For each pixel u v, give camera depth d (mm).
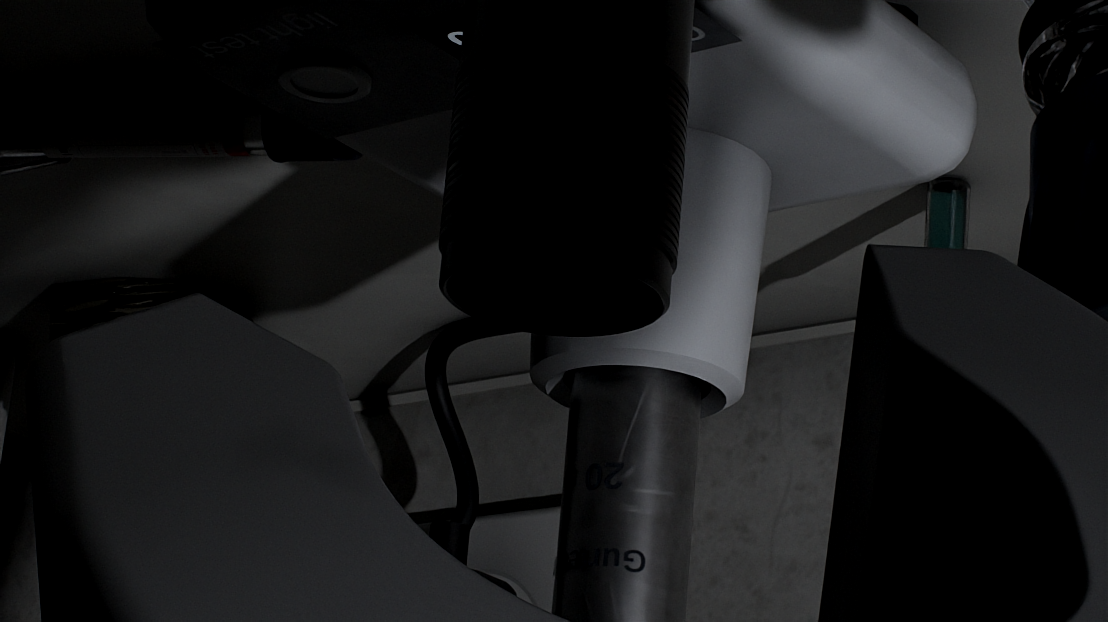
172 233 717
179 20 523
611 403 535
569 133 369
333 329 777
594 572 524
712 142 544
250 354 233
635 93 374
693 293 535
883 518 246
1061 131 315
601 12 376
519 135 370
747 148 549
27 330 801
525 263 395
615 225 368
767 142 546
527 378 796
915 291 248
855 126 536
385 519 204
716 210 541
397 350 790
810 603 716
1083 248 304
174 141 626
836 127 536
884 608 249
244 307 766
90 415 224
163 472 213
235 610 194
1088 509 209
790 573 723
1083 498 210
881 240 680
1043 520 216
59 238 728
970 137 557
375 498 207
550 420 789
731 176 545
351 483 209
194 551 201
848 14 520
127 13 595
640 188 371
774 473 736
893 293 247
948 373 231
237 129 621
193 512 206
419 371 806
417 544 201
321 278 739
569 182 367
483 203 369
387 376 812
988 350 235
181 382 229
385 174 668
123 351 236
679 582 529
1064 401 225
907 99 537
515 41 376
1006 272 254
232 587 197
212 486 210
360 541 202
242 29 516
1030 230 316
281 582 197
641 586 523
